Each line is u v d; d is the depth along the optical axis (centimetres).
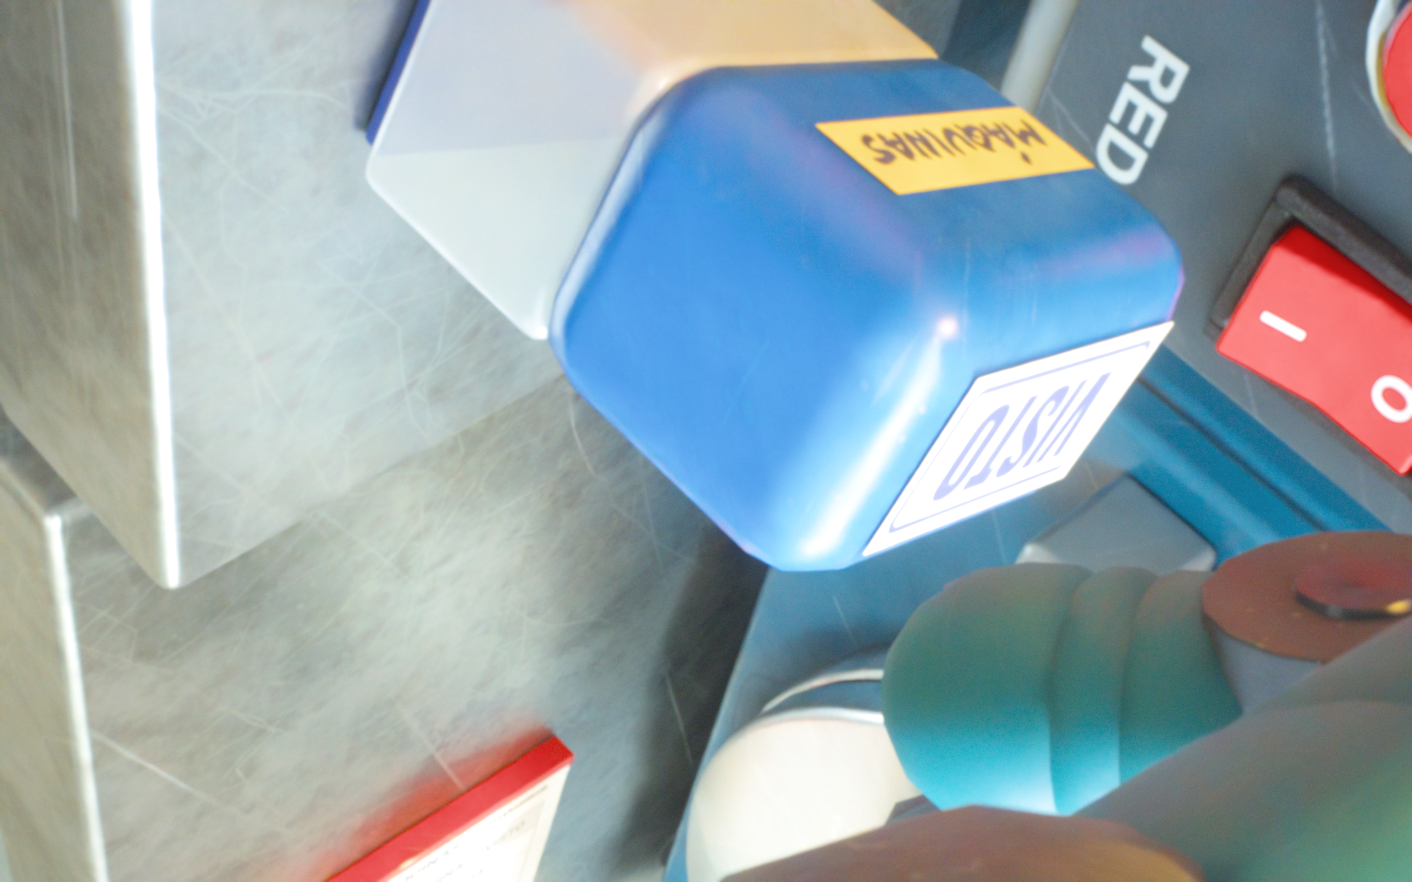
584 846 55.8
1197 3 25.5
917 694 9.8
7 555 30.0
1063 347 19.4
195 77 19.4
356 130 21.7
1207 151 26.5
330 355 24.3
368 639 37.4
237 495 25.0
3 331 25.1
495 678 43.0
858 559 19.7
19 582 30.3
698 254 18.7
